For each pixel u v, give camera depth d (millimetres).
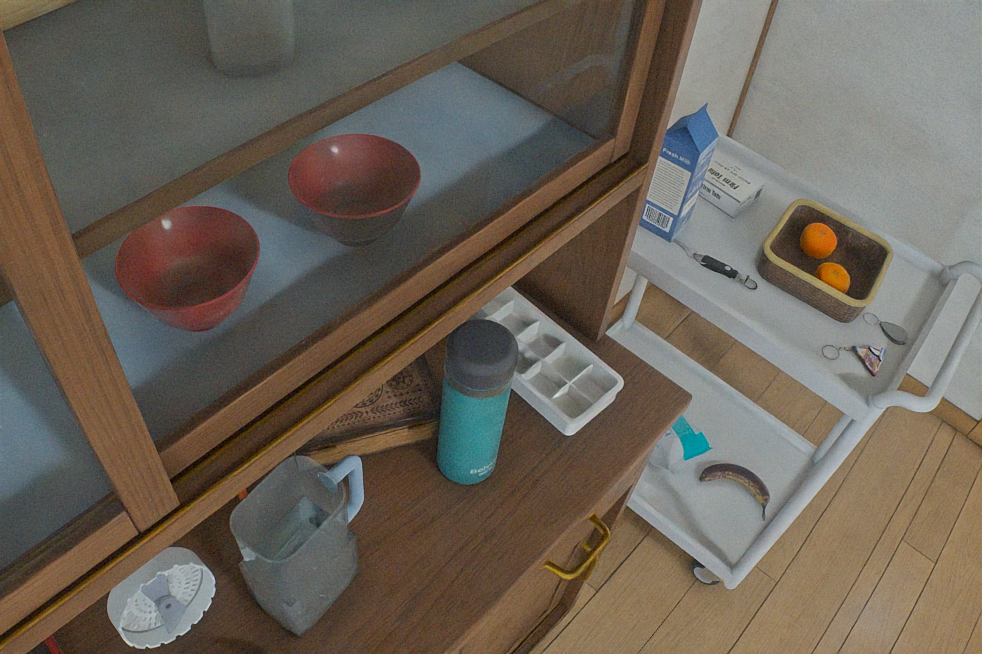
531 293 1121
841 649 1620
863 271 1350
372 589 823
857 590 1720
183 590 772
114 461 462
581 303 1053
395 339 667
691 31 742
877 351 1218
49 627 491
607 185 824
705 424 1875
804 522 1843
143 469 488
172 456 543
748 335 1233
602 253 975
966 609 1684
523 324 1086
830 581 1735
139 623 743
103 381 419
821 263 1356
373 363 648
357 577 831
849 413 1158
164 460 538
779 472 1789
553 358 1039
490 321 795
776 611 1683
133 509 502
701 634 1644
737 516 1706
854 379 1190
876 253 1350
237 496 887
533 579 982
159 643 747
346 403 635
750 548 1512
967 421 2012
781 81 1952
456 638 792
